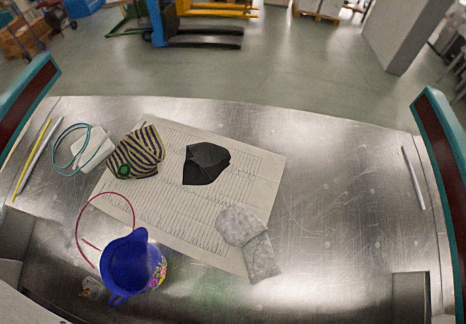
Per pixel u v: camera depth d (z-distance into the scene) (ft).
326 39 8.094
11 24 7.218
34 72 1.177
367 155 1.648
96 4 10.330
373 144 1.709
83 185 1.466
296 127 1.768
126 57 7.129
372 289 1.116
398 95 6.491
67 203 1.383
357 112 5.855
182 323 1.042
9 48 7.680
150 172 1.522
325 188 1.496
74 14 9.940
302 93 6.126
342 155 1.641
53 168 1.530
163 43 7.115
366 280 1.153
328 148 1.671
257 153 1.626
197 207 1.413
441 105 1.012
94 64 7.042
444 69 8.432
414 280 0.922
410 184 1.510
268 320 1.061
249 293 1.149
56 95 6.224
